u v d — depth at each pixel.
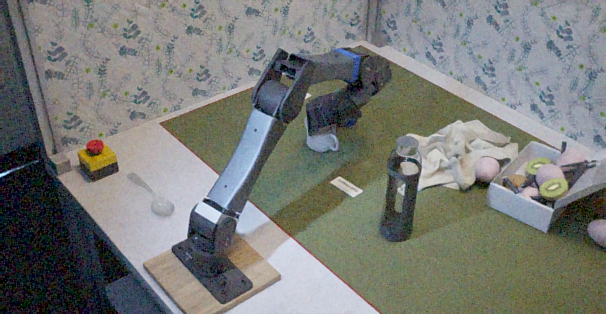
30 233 2.492
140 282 1.418
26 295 2.250
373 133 1.765
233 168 1.280
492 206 1.526
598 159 1.540
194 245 1.306
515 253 1.413
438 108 1.867
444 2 1.920
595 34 1.597
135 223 1.475
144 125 1.784
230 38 1.845
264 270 1.343
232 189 1.262
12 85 2.622
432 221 1.491
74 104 1.632
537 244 1.436
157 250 1.409
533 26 1.721
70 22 1.524
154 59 1.718
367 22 2.155
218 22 1.792
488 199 1.524
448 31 1.949
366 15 2.138
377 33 2.159
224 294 1.287
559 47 1.685
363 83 1.458
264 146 1.265
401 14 2.072
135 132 1.757
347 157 1.679
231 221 1.268
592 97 1.666
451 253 1.411
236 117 1.818
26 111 2.714
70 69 1.580
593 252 1.419
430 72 2.032
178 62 1.771
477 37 1.875
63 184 1.584
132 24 1.629
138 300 1.933
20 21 1.418
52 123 1.573
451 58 1.980
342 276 1.355
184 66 1.790
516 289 1.332
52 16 1.490
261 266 1.352
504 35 1.802
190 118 1.812
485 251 1.417
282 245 1.425
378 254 1.406
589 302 1.308
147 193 1.558
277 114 1.266
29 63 1.466
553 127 1.790
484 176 1.558
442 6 1.932
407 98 1.908
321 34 2.068
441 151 1.651
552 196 1.442
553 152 1.608
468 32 1.893
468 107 1.873
